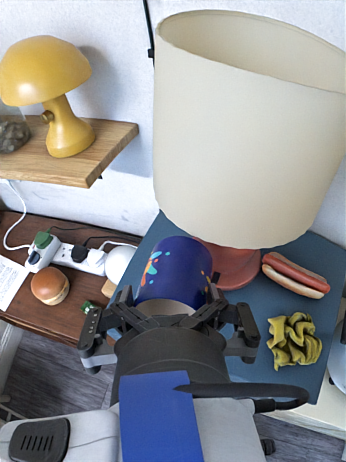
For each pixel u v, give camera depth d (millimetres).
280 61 127
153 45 150
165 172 160
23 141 226
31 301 533
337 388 585
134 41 145
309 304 413
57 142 219
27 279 533
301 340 375
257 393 91
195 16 81
